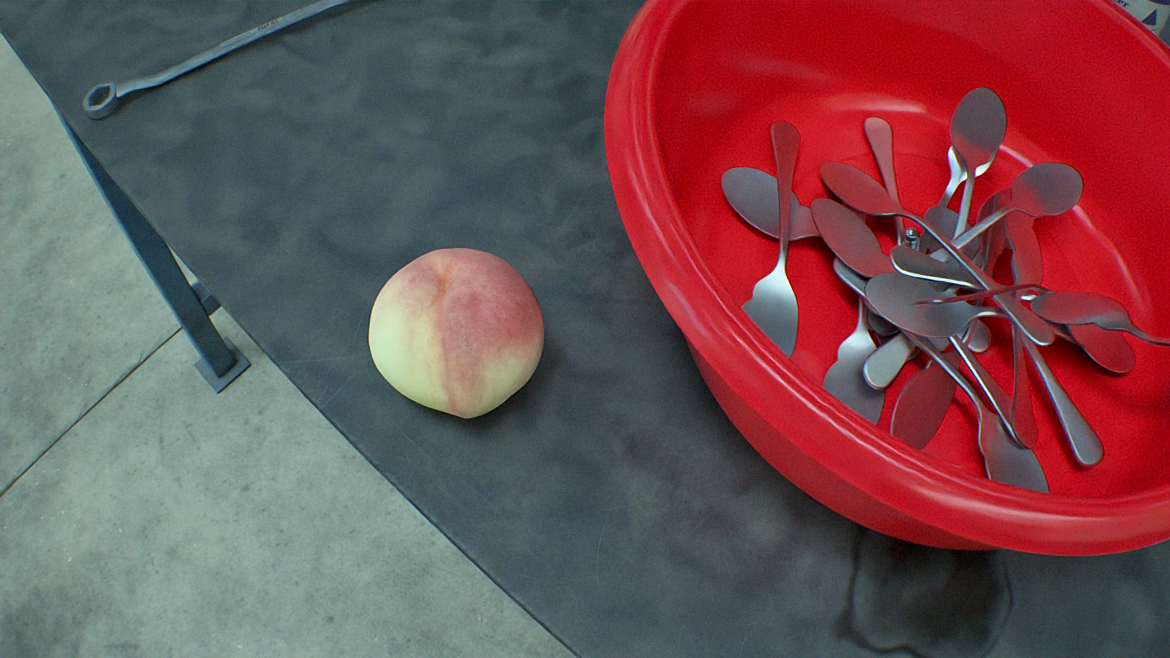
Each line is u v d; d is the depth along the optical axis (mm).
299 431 1436
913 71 551
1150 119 453
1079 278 503
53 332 1532
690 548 423
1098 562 409
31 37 640
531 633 1271
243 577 1305
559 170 543
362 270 506
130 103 585
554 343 481
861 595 409
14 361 1498
